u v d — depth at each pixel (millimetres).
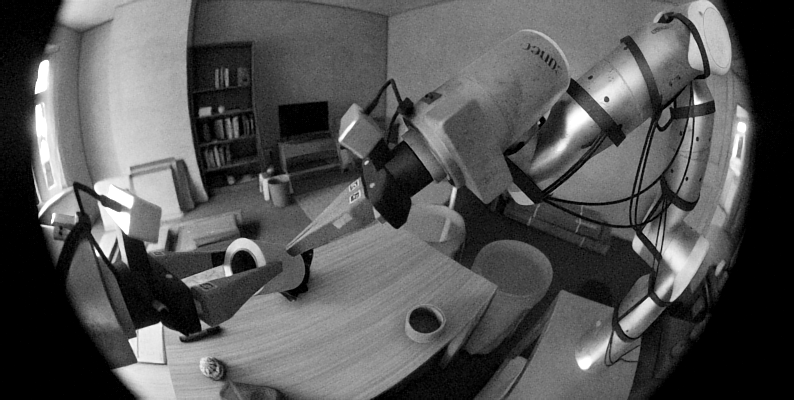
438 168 203
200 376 141
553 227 1626
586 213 1555
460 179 196
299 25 2613
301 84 2875
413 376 572
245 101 2396
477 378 603
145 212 69
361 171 3143
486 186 180
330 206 236
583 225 1396
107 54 831
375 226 818
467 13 2404
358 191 220
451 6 2548
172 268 120
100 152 979
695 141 102
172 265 121
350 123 166
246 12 2086
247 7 2070
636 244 233
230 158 2238
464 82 198
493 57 200
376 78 3679
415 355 333
